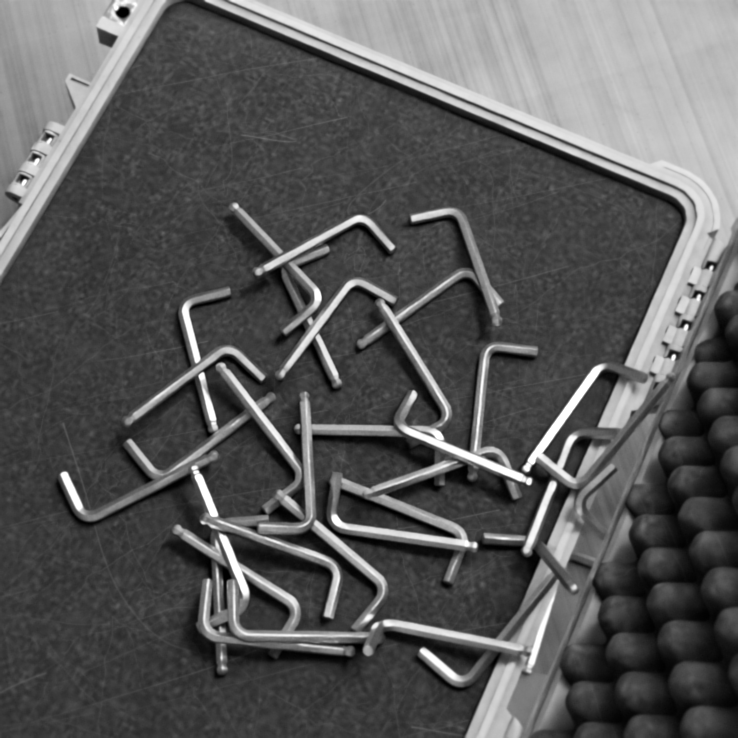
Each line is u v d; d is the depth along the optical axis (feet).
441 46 4.296
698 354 3.308
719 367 3.214
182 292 3.472
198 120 3.626
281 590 3.210
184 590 3.233
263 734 3.133
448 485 3.321
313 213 3.546
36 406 3.371
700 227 3.511
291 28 3.690
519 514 3.302
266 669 3.179
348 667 3.182
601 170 3.587
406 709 3.154
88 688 3.161
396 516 3.296
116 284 3.476
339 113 3.638
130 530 3.277
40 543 3.264
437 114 3.641
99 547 3.263
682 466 3.055
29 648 3.188
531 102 4.237
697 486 3.025
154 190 3.560
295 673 3.177
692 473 3.036
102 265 3.492
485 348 3.411
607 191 3.576
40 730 3.130
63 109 4.208
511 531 3.288
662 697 2.783
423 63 4.276
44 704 3.148
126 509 3.293
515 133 3.612
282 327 3.402
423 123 3.632
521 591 3.243
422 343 3.437
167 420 3.365
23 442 3.342
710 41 4.312
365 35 4.305
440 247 3.520
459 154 3.605
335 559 3.262
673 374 3.274
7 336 3.428
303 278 3.435
